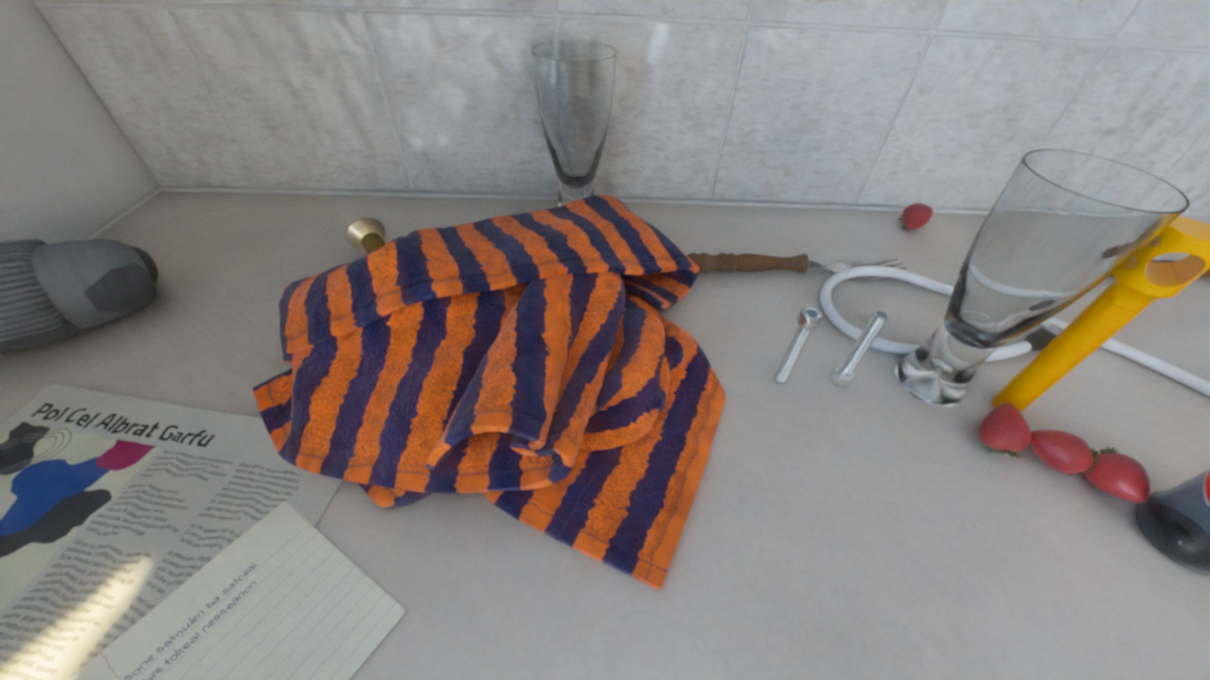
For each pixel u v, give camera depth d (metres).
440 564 0.204
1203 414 0.280
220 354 0.289
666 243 0.329
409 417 0.223
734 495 0.233
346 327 0.238
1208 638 0.191
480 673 0.176
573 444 0.199
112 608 0.185
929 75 0.369
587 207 0.346
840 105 0.387
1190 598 0.202
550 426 0.213
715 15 0.341
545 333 0.236
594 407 0.230
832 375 0.288
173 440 0.243
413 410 0.224
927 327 0.330
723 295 0.348
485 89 0.377
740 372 0.293
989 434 0.246
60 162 0.354
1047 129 0.400
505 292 0.268
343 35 0.349
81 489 0.221
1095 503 0.235
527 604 0.194
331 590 0.194
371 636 0.183
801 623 0.192
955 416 0.273
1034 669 0.182
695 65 0.365
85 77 0.368
